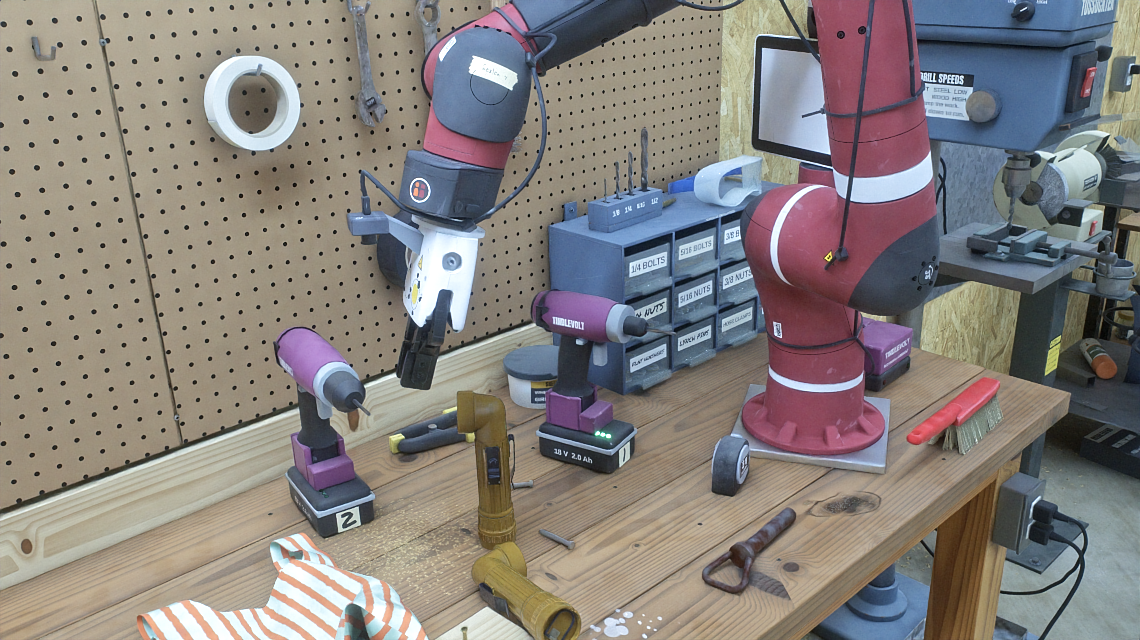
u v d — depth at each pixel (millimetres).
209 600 1152
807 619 1138
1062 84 1747
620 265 1547
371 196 1405
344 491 1271
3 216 1085
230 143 1210
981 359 3157
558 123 1617
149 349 1237
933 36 1853
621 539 1244
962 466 1387
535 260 1658
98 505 1235
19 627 1116
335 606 1083
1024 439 1494
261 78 1249
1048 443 3271
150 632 1099
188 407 1292
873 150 1062
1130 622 2430
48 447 1181
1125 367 3271
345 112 1343
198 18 1177
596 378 1666
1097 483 3031
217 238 1262
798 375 1407
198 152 1217
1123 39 3313
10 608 1148
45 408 1167
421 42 1398
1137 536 2766
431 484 1382
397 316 1489
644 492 1347
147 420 1258
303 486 1289
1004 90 1817
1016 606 2499
